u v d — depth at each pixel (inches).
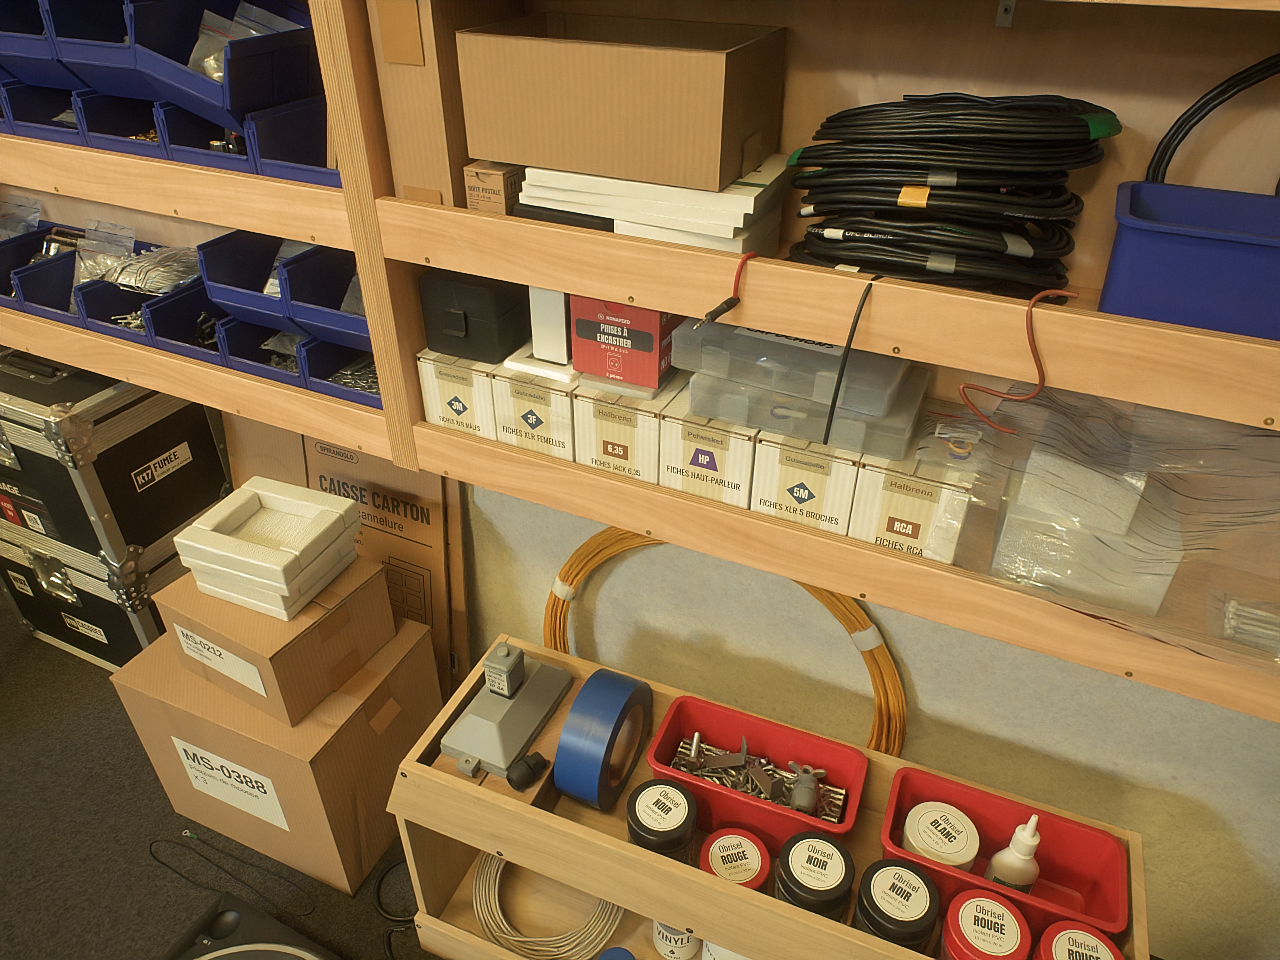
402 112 30.67
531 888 45.81
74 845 49.89
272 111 34.69
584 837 32.88
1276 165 25.93
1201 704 36.54
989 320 24.73
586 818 37.13
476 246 31.24
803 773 35.82
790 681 46.39
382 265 33.61
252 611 42.14
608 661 52.19
